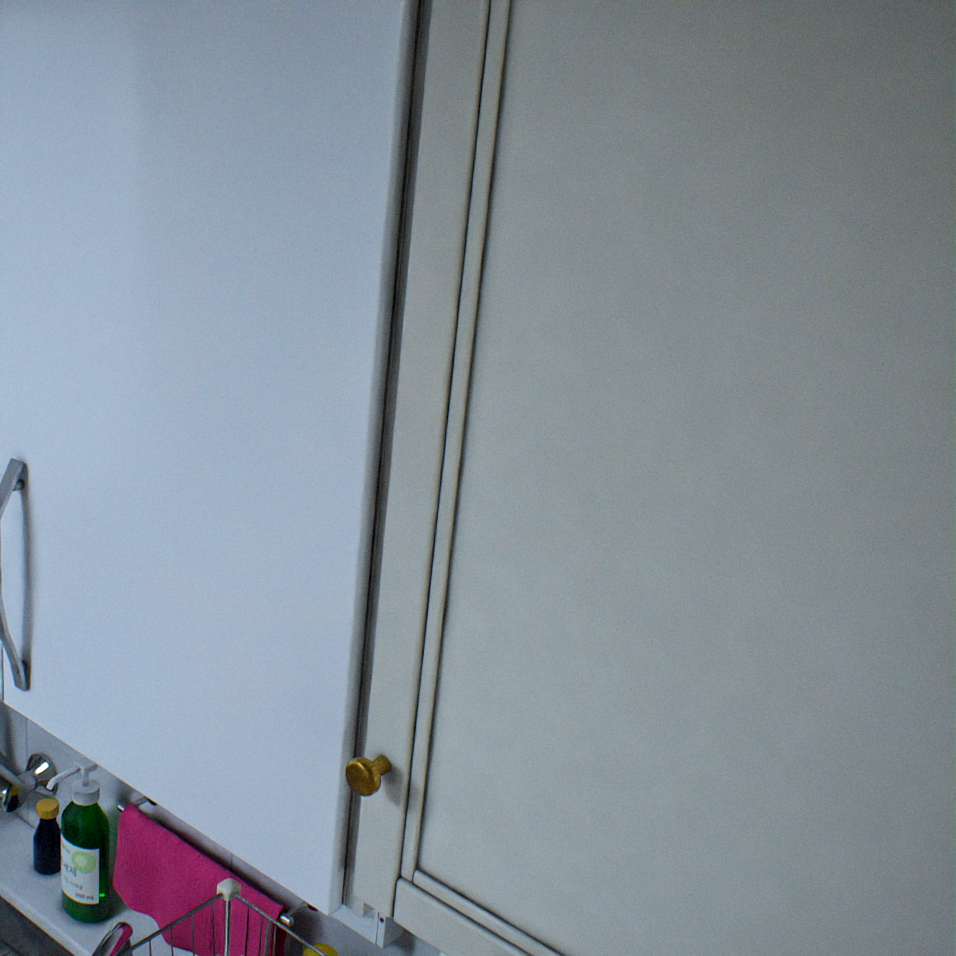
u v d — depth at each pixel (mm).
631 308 799
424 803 1007
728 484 782
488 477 898
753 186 733
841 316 716
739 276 749
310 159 932
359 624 1015
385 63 871
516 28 808
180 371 1073
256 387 1019
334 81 902
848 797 776
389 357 948
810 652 772
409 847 1020
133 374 1113
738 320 756
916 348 694
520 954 965
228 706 1128
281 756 1096
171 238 1045
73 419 1182
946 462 697
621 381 814
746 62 720
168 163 1028
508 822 956
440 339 886
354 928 1477
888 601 734
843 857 787
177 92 1004
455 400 895
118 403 1135
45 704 1318
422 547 938
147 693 1200
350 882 1102
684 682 832
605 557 851
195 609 1128
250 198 979
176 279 1052
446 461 912
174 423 1092
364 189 906
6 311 1213
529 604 899
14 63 1126
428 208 869
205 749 1162
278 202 961
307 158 934
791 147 714
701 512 798
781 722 794
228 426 1050
